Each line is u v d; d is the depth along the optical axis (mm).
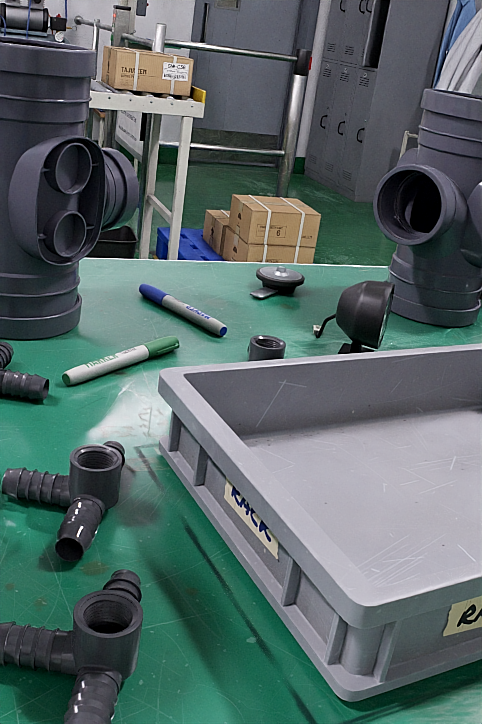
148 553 478
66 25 5419
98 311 839
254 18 6023
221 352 782
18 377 627
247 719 372
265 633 428
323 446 616
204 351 778
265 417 612
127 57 2874
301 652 418
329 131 6028
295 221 3138
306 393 621
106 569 459
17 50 636
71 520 464
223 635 422
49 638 375
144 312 855
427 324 949
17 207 688
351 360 628
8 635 374
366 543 504
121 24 4130
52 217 712
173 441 563
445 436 661
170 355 758
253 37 6083
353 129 5678
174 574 463
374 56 5588
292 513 415
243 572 474
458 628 411
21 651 371
